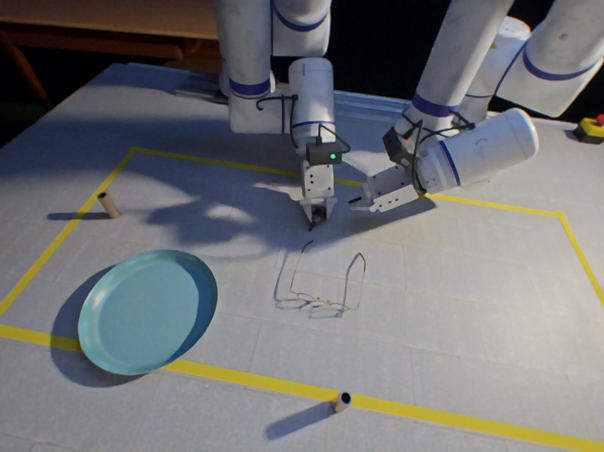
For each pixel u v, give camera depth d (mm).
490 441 467
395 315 588
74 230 667
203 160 843
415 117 665
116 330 531
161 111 985
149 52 1435
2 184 740
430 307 603
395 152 523
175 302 570
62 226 672
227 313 570
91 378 487
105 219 692
